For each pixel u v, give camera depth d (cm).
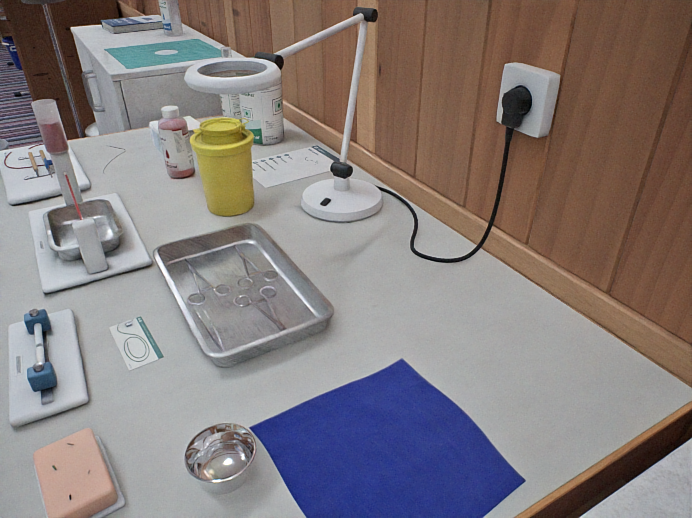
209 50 165.2
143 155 125.8
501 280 83.1
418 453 56.5
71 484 50.7
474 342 71.1
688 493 39.5
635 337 70.0
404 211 102.2
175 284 82.1
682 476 40.6
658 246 64.6
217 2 173.4
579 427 59.4
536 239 81.4
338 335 72.3
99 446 56.8
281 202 105.4
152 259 88.2
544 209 78.4
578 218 73.6
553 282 79.8
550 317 75.5
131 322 74.5
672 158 60.2
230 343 70.9
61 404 60.4
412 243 91.0
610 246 70.4
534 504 51.7
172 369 67.0
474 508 51.2
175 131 109.0
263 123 127.8
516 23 73.5
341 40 114.1
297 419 60.2
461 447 57.1
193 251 88.6
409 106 99.8
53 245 83.7
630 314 69.9
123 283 82.5
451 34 85.0
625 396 63.2
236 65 75.6
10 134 350.8
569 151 71.8
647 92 60.6
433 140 96.4
